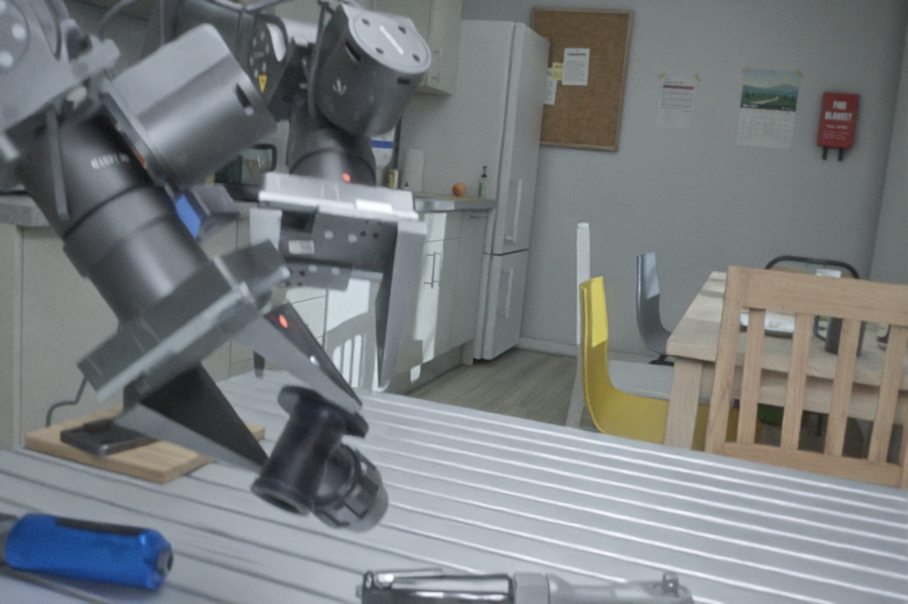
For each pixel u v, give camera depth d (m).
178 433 0.461
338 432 0.501
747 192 4.899
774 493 1.003
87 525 0.652
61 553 0.639
